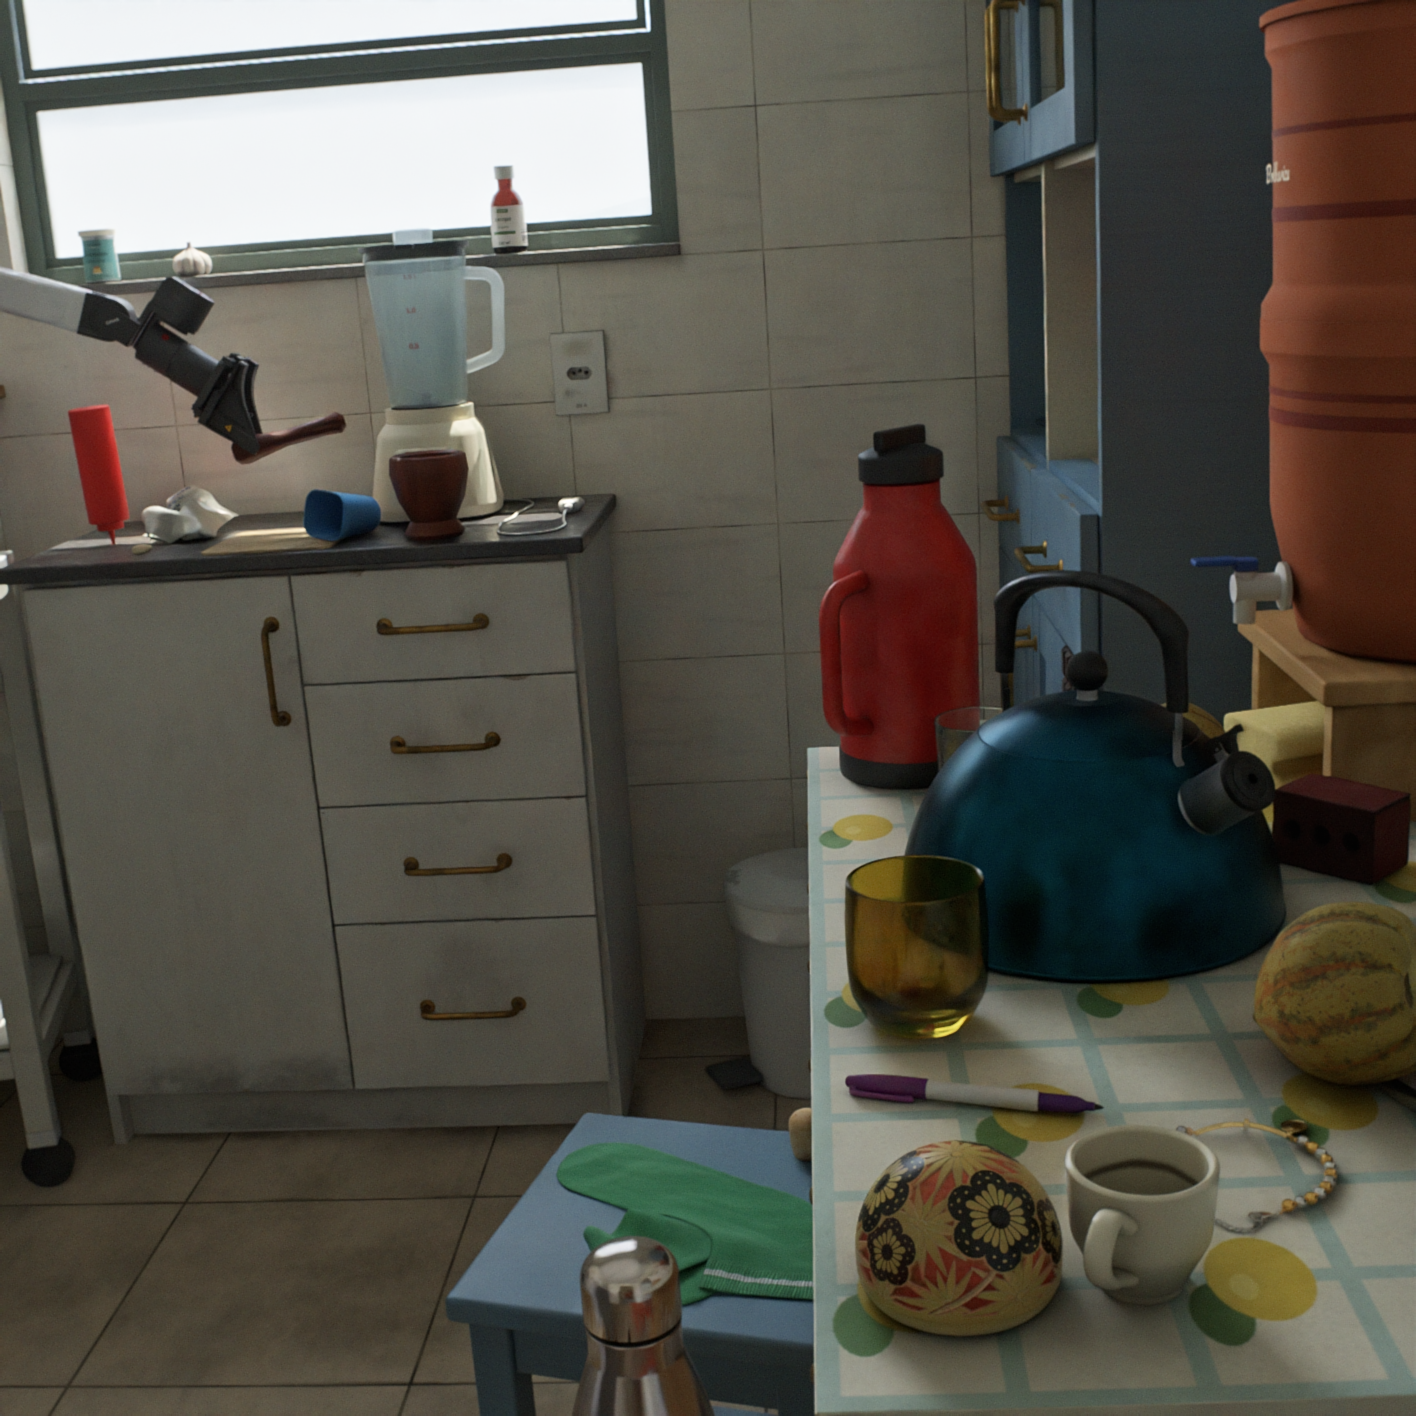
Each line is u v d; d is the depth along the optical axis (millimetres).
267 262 2567
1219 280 1664
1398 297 1141
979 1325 674
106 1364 1970
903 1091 875
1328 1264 713
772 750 2670
